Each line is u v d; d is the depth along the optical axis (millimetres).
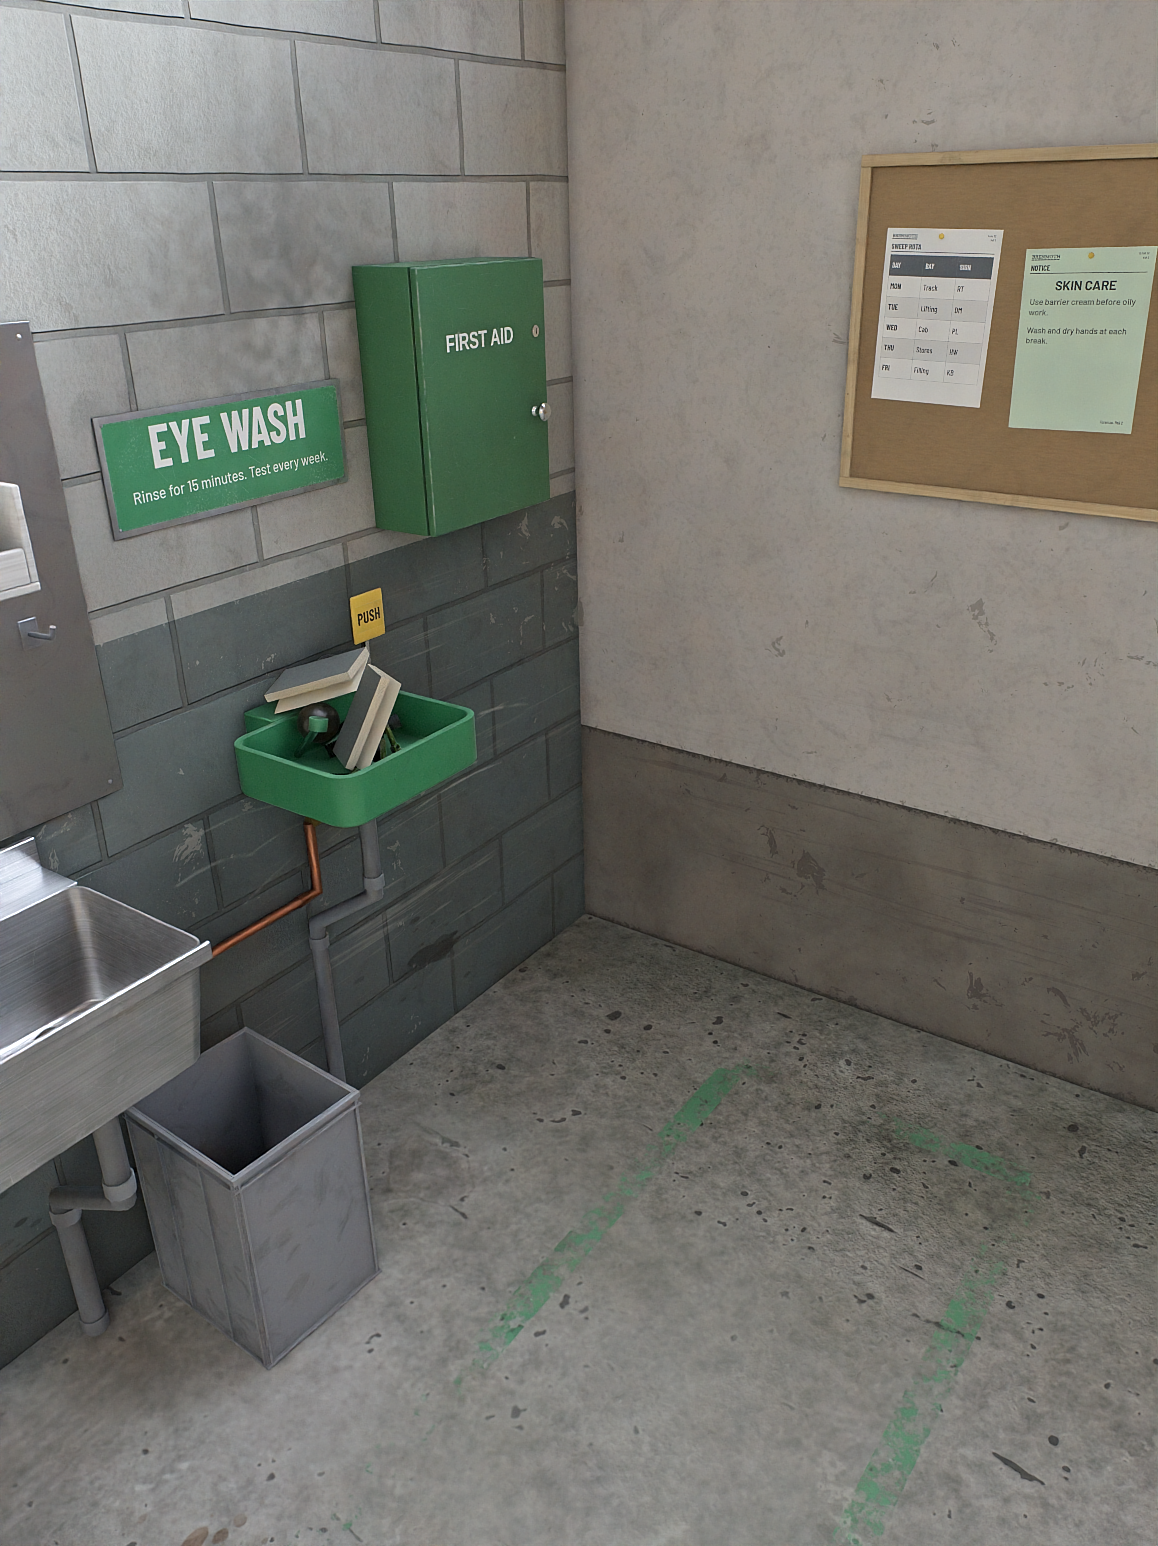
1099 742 2336
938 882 2650
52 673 1813
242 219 1911
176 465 1909
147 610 1932
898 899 2724
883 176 2172
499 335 2248
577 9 2397
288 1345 2053
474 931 2893
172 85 1761
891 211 2185
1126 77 1925
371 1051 2671
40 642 1782
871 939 2805
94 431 1782
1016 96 2021
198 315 1885
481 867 2856
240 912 2250
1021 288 2110
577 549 2879
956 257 2151
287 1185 1951
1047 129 2013
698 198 2397
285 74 1914
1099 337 2067
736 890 2981
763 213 2334
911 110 2120
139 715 1965
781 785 2792
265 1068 2180
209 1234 1984
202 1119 2150
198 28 1774
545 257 2539
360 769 2065
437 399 2151
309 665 2176
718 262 2421
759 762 2803
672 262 2477
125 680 1928
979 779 2506
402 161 2155
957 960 2694
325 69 1975
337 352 2133
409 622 2451
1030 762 2430
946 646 2442
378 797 1948
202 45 1786
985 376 2197
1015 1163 2427
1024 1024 2656
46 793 1851
